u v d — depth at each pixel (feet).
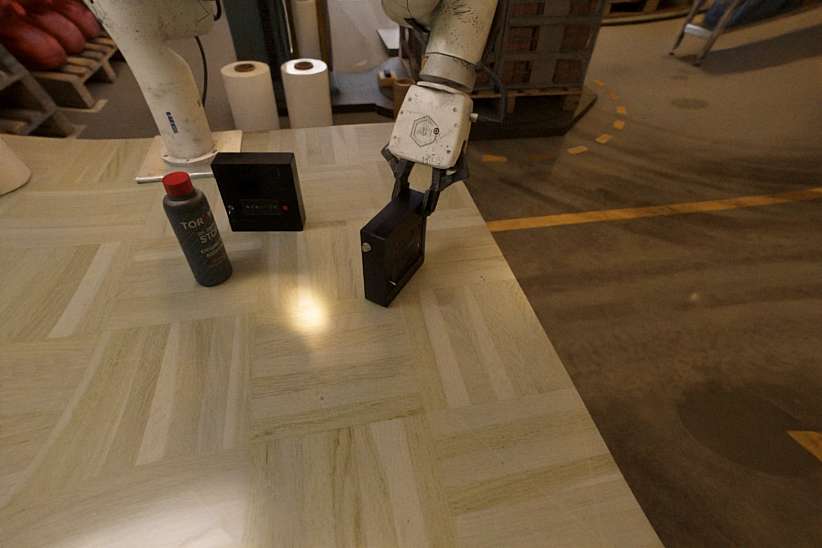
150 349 1.905
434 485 1.525
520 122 8.879
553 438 1.663
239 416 1.691
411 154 1.964
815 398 4.738
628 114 9.978
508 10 7.781
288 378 1.821
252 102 6.640
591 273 6.012
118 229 2.501
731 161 8.447
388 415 1.712
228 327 2.007
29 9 9.390
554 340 5.144
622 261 6.215
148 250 2.377
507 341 1.995
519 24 7.979
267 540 1.387
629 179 7.870
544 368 1.894
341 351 1.927
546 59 8.568
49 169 2.919
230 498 1.473
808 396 4.746
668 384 4.745
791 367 4.990
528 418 1.721
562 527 1.438
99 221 2.549
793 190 7.665
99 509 1.461
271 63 8.783
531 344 1.986
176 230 1.937
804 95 10.447
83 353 1.883
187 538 1.392
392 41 12.930
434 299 2.172
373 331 2.013
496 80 1.856
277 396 1.759
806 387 4.821
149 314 2.049
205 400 1.735
